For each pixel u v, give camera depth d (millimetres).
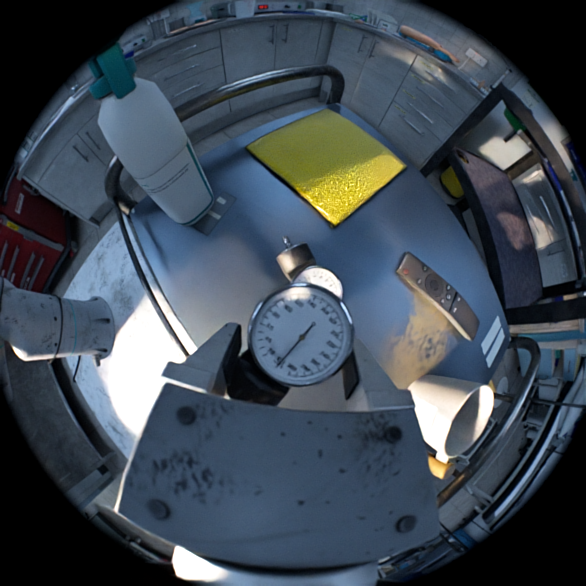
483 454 132
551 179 208
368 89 871
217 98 165
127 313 358
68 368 789
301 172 244
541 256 623
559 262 474
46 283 702
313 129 259
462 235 271
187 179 160
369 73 744
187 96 684
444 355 239
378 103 922
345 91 1014
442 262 258
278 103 1219
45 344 138
